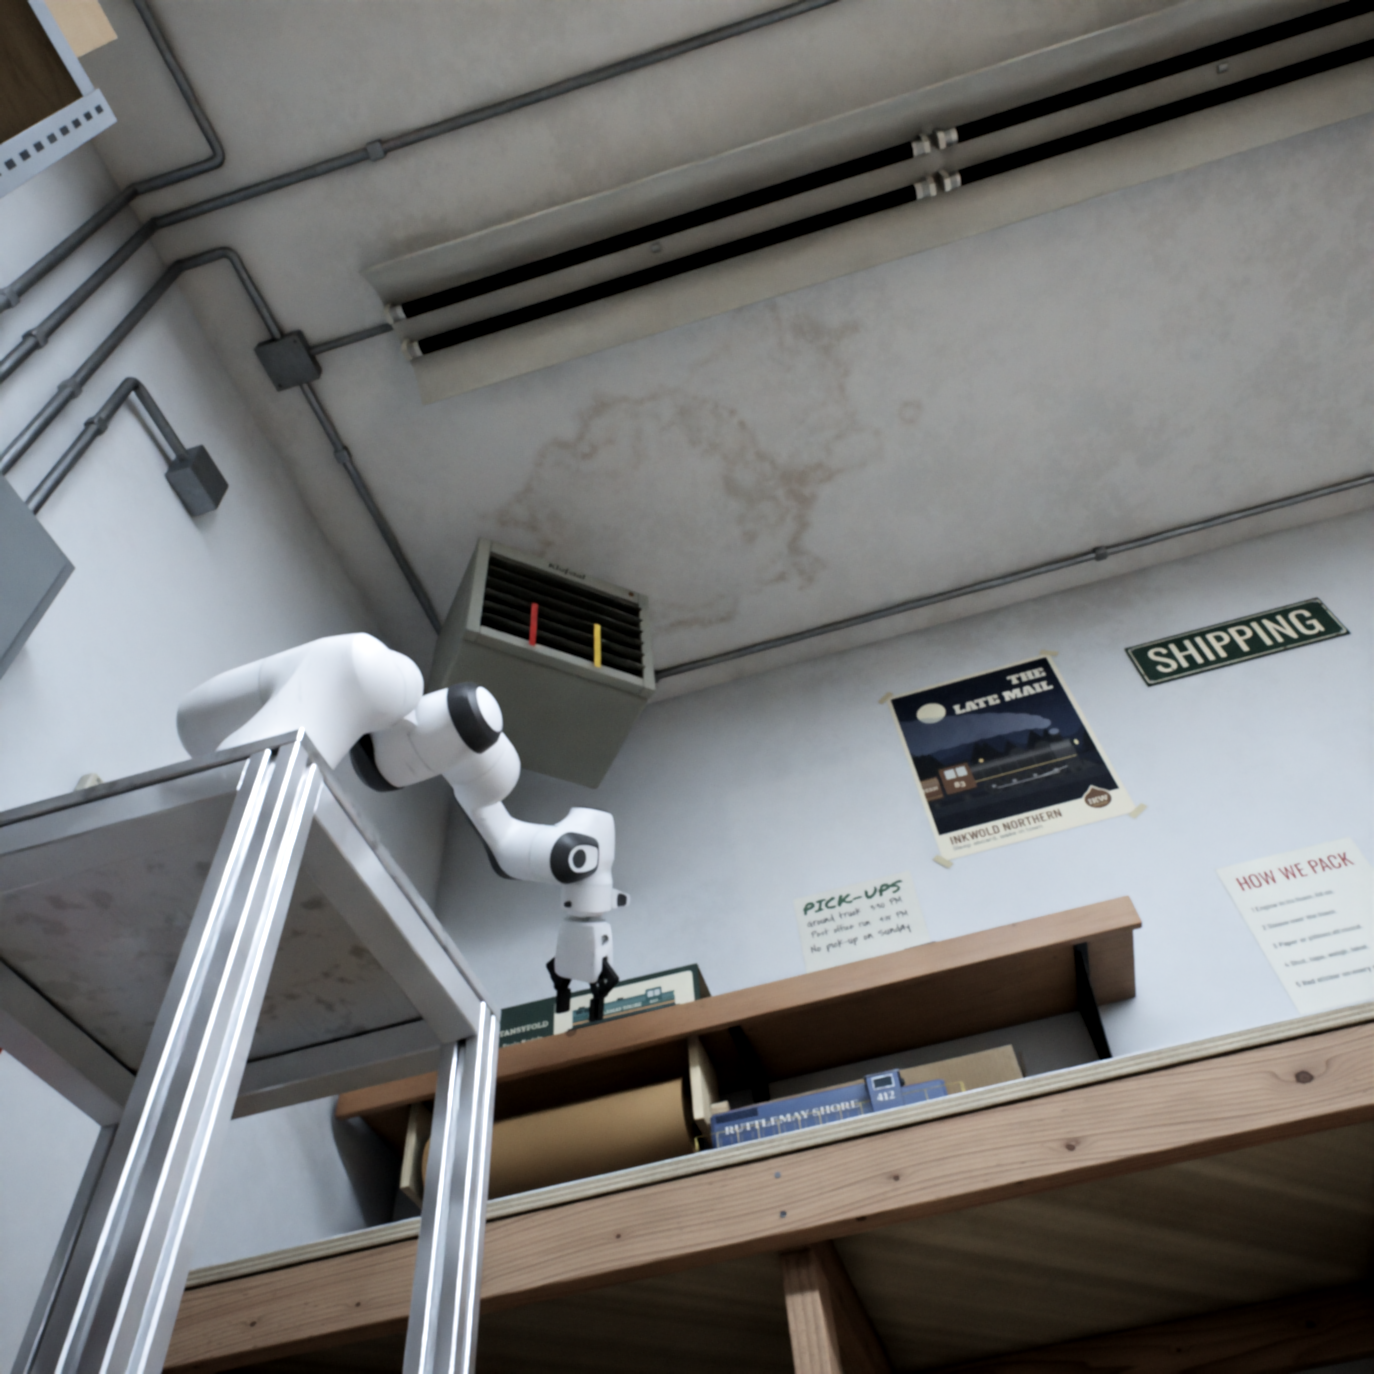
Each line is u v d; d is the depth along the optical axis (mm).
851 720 2942
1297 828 2321
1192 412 2790
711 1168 1262
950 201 2355
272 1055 1060
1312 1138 1349
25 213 1908
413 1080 2078
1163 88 2261
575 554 2890
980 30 2206
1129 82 2202
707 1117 1959
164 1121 582
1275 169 2429
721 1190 1243
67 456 1781
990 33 2210
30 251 1893
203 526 2212
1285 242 2534
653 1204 1252
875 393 2679
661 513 2836
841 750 2867
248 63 2129
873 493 2855
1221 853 2325
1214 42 2215
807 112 2272
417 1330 819
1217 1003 2083
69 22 1413
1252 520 3016
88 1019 1000
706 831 2781
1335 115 2271
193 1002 652
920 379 2667
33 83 1329
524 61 2168
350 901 877
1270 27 2172
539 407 2624
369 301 2433
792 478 2806
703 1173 1264
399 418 2610
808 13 2160
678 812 2859
